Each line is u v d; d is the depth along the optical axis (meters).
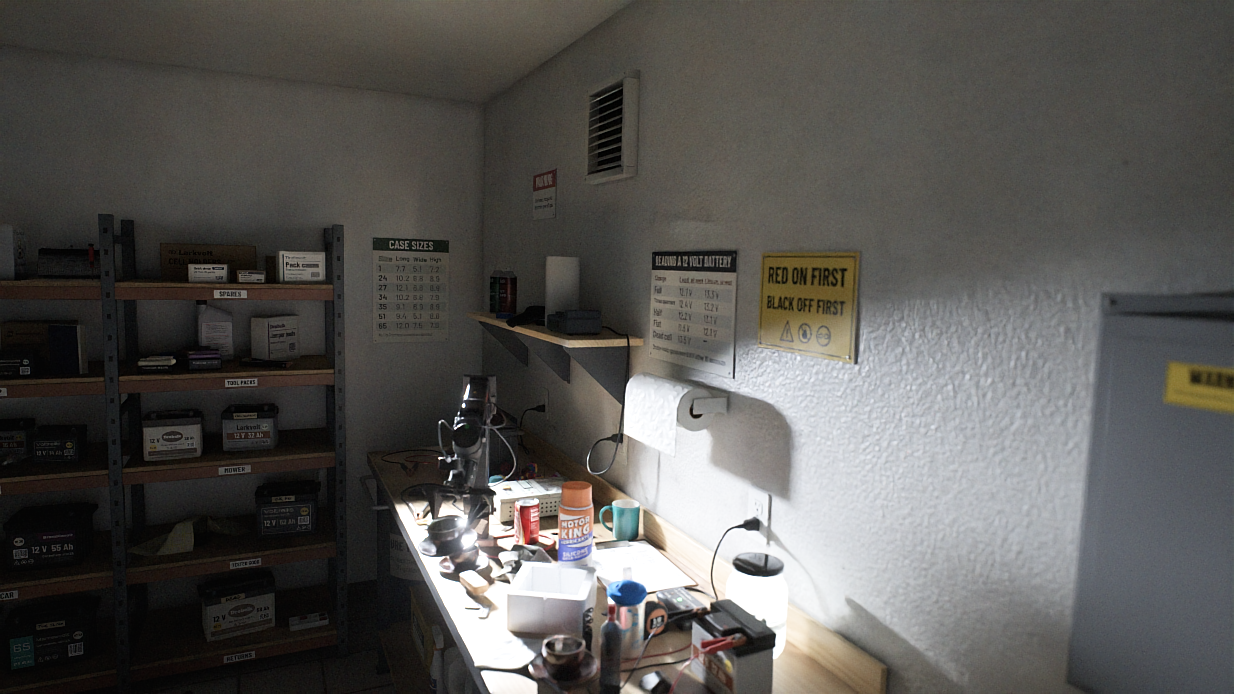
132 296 2.657
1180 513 0.796
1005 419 1.095
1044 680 1.047
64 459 2.740
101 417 3.072
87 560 2.802
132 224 3.016
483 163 3.656
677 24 1.934
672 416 1.731
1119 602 0.855
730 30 1.717
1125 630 0.849
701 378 1.859
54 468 2.679
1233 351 0.749
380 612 2.961
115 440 2.677
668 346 2.000
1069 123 1.000
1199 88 0.861
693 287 1.878
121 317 3.068
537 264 2.962
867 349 1.344
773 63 1.575
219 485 3.289
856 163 1.360
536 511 2.003
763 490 1.634
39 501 3.009
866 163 1.338
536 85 2.934
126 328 3.041
